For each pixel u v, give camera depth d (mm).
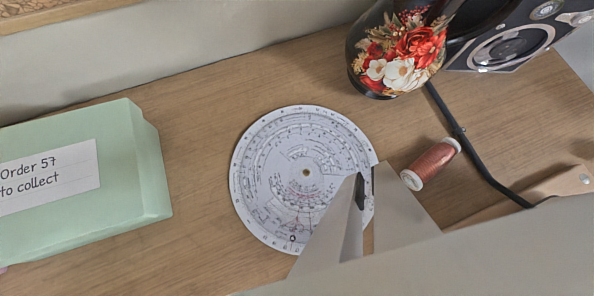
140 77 281
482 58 291
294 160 259
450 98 297
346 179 135
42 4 173
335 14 314
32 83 236
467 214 254
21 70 220
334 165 260
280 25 294
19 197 181
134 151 196
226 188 250
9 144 193
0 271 212
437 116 289
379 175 116
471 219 241
